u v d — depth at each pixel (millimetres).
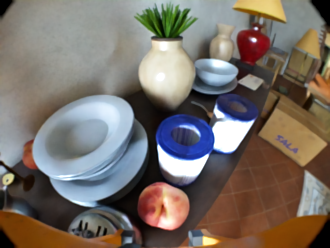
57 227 199
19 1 124
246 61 818
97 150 200
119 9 352
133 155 287
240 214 941
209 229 886
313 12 1410
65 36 289
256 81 680
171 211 186
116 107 284
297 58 2730
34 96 302
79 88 407
